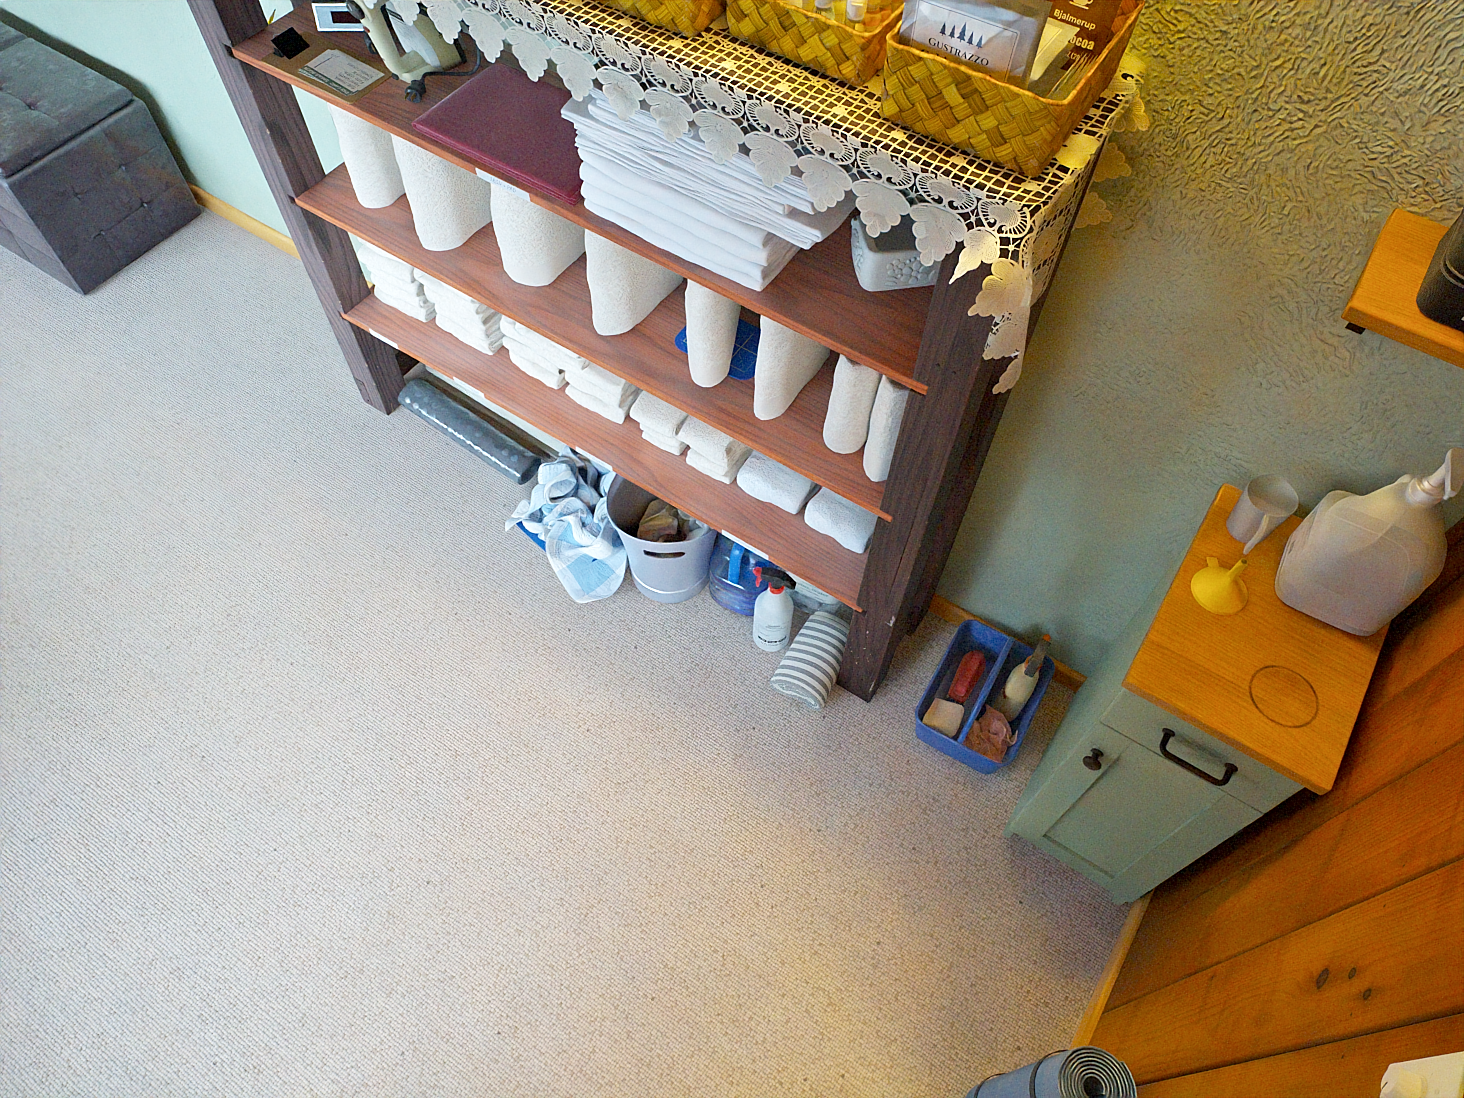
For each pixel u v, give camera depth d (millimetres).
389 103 1793
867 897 2103
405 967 2016
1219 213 1356
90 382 2804
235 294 2992
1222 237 1377
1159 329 1538
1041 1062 1487
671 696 2335
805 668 2286
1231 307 1444
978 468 1924
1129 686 1453
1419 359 1343
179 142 2999
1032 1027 1978
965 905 2098
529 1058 1934
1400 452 1457
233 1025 1955
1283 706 1426
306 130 2086
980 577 2271
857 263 1551
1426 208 1207
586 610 2451
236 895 2083
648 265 1887
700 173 1452
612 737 2280
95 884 2090
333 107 1947
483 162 1709
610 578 2493
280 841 2144
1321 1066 1047
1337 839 1325
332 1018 1964
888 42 1129
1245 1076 1202
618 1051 1943
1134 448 1738
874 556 1864
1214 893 1685
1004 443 1914
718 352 1814
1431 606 1458
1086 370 1675
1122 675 1626
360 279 2421
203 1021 1958
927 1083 1923
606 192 1601
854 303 1550
